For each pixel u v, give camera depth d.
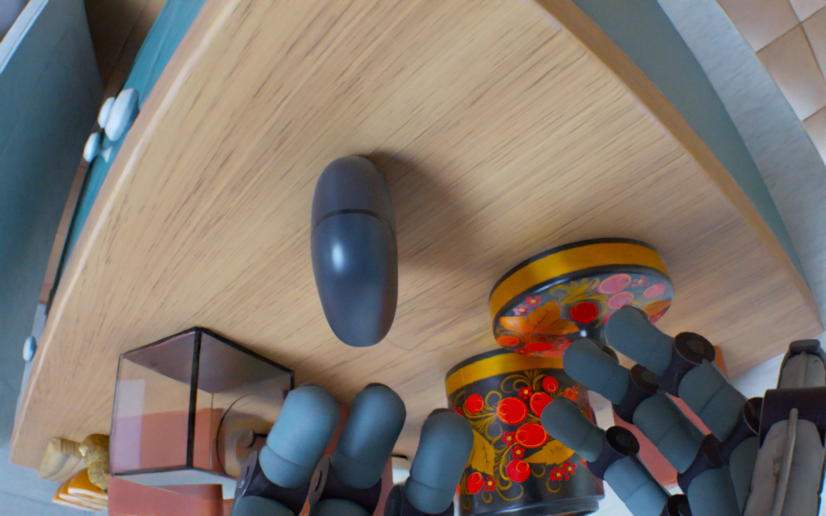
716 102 0.468
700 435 0.149
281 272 0.242
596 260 0.231
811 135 1.487
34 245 0.840
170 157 0.176
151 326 0.279
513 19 0.143
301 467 0.122
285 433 0.121
